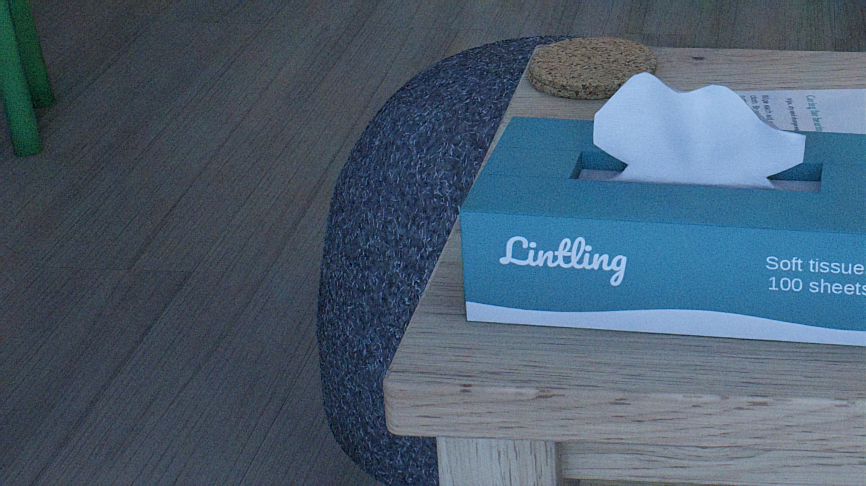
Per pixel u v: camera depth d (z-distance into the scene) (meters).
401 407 0.758
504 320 0.804
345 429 1.424
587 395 0.750
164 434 1.468
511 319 0.804
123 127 2.113
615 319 0.797
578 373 0.763
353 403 1.397
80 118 2.140
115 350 1.601
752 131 0.825
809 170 0.839
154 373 1.562
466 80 1.430
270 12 2.533
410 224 1.340
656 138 0.827
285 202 1.910
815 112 1.055
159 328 1.641
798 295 0.780
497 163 0.835
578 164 0.843
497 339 0.792
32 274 1.745
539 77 1.089
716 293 0.785
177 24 2.480
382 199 1.366
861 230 0.767
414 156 1.365
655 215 0.781
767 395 0.747
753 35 2.445
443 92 1.416
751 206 0.790
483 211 0.785
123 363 1.579
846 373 0.764
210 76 2.281
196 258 1.780
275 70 2.304
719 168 0.821
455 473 0.793
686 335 0.796
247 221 1.863
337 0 2.588
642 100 0.827
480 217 0.786
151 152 2.040
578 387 0.752
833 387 0.753
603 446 0.806
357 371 1.379
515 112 1.056
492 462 0.790
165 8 2.549
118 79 2.269
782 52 1.160
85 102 2.191
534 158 0.841
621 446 0.805
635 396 0.748
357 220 1.384
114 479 1.404
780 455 0.802
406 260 1.335
